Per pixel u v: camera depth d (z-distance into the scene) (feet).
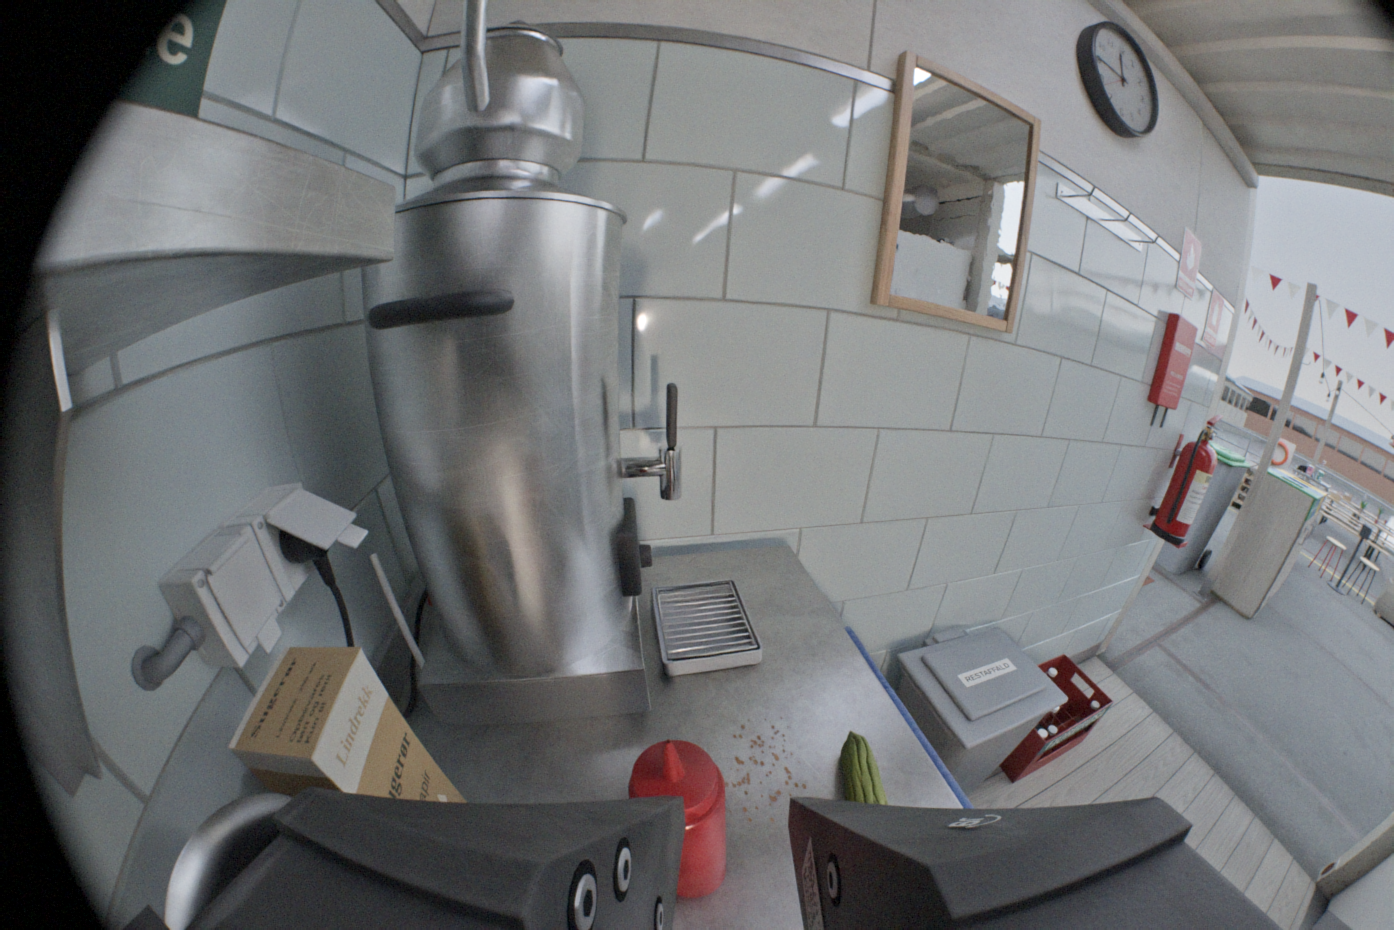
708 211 1.698
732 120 1.496
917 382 2.491
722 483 2.408
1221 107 1.854
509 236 0.698
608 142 1.393
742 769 1.266
